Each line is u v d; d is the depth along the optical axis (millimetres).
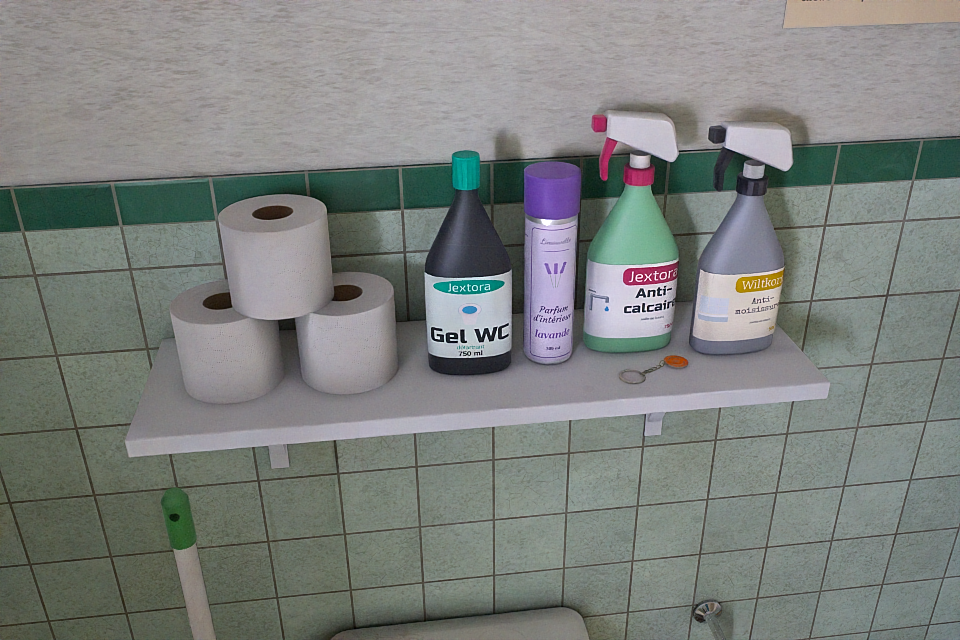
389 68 999
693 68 1044
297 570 1311
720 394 988
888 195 1148
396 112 1023
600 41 1015
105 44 950
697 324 1043
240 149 1020
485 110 1035
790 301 1204
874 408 1309
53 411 1138
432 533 1312
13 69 950
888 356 1268
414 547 1320
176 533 867
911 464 1370
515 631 1355
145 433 929
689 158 1089
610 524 1348
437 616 1391
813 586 1468
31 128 980
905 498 1402
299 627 1364
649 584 1417
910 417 1326
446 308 979
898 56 1069
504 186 1075
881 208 1156
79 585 1273
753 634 1503
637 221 990
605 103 1050
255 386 980
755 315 1032
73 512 1214
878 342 1255
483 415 960
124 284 1071
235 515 1251
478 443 1247
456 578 1359
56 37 940
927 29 1058
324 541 1293
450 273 960
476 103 1030
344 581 1333
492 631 1356
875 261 1192
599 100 1047
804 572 1450
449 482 1272
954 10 1051
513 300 1149
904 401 1310
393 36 984
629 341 1053
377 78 1003
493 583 1373
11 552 1231
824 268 1187
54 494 1196
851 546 1436
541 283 991
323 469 1234
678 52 1033
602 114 956
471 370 1017
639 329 1045
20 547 1229
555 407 968
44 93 965
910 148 1121
